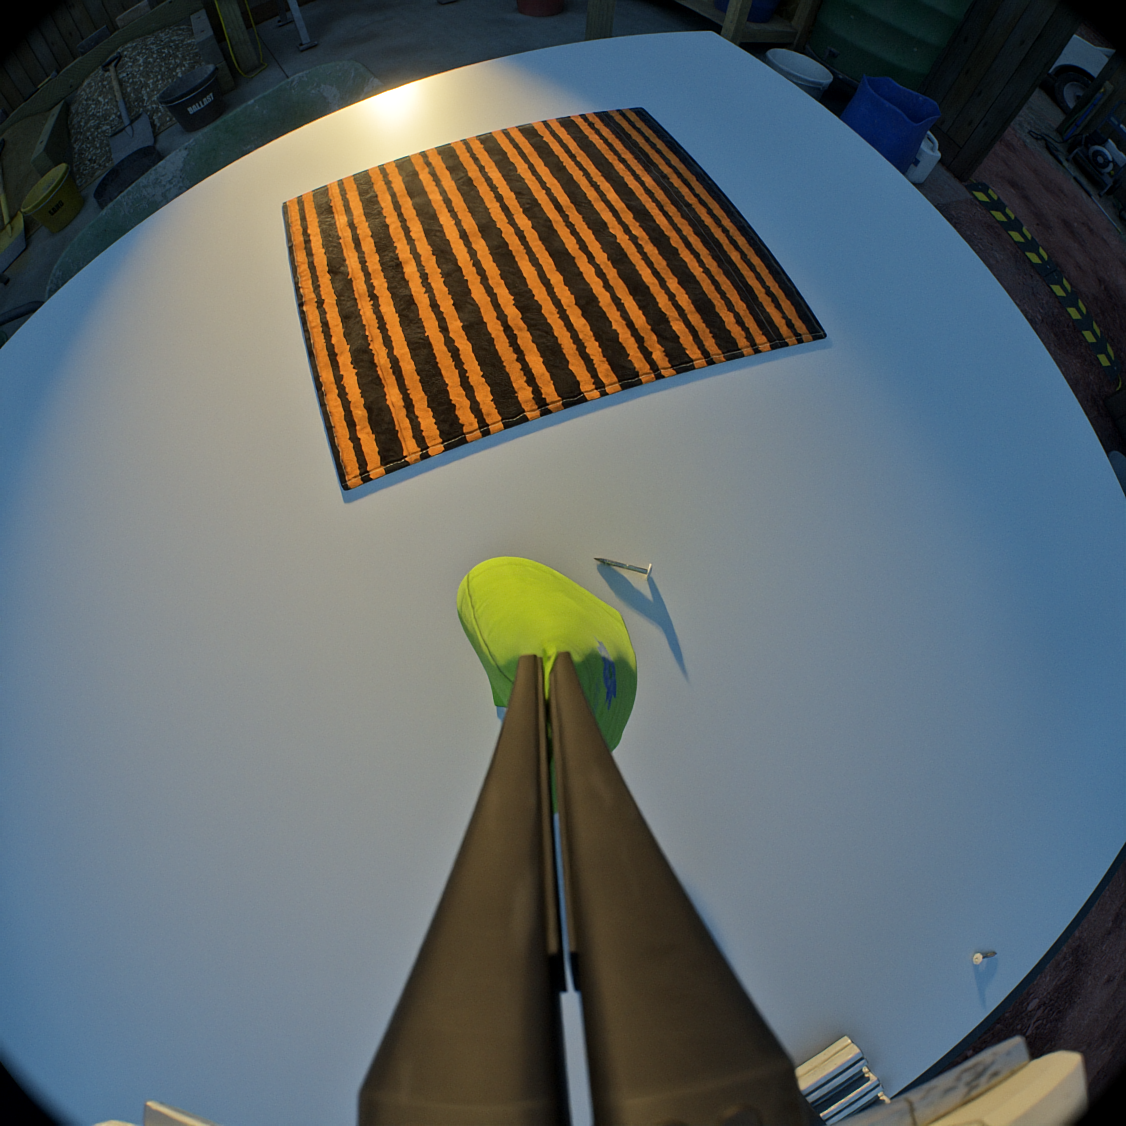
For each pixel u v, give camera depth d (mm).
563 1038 55
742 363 415
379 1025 297
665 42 539
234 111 759
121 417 385
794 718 360
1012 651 377
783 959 321
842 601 379
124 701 337
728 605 375
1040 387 441
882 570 386
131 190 751
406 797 339
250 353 401
